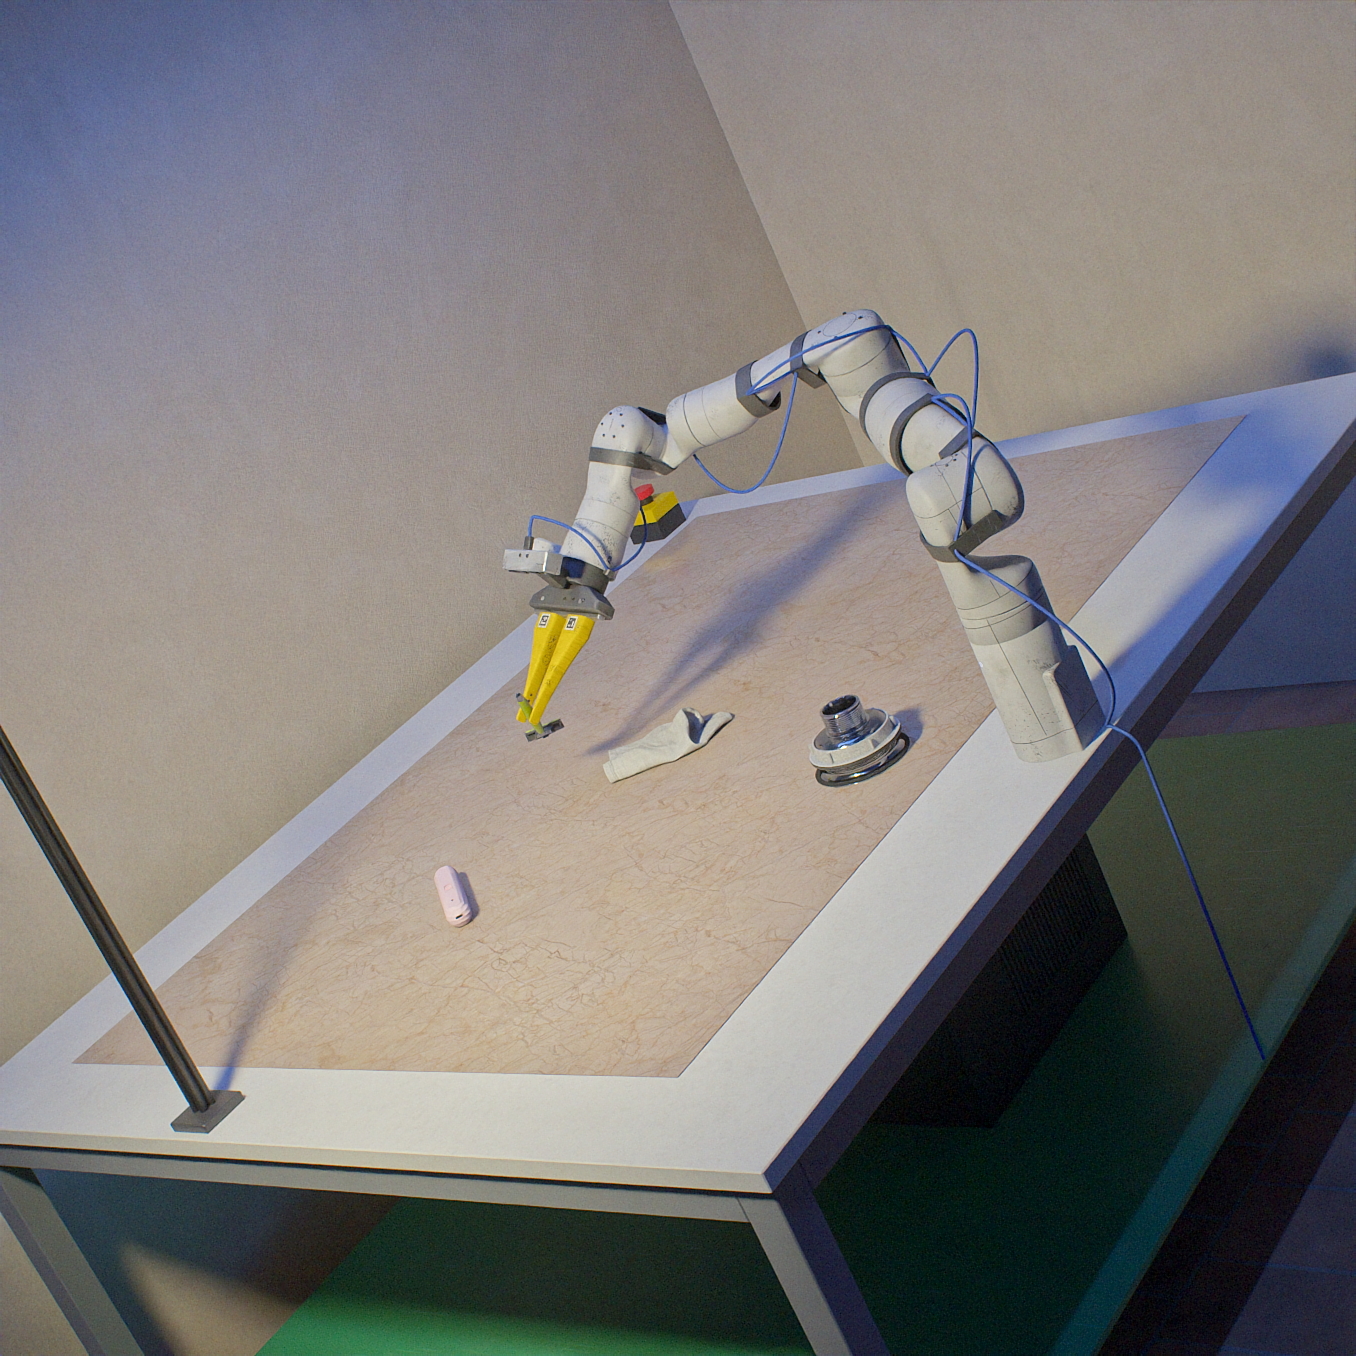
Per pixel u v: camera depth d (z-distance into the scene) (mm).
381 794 3239
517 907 2699
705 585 3464
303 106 3536
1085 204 3867
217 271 3398
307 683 3454
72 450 3200
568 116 3941
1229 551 2762
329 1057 2550
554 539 3838
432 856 2952
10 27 3184
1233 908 3078
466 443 3717
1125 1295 2483
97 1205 3134
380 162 3636
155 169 3335
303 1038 2622
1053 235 3933
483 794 3073
